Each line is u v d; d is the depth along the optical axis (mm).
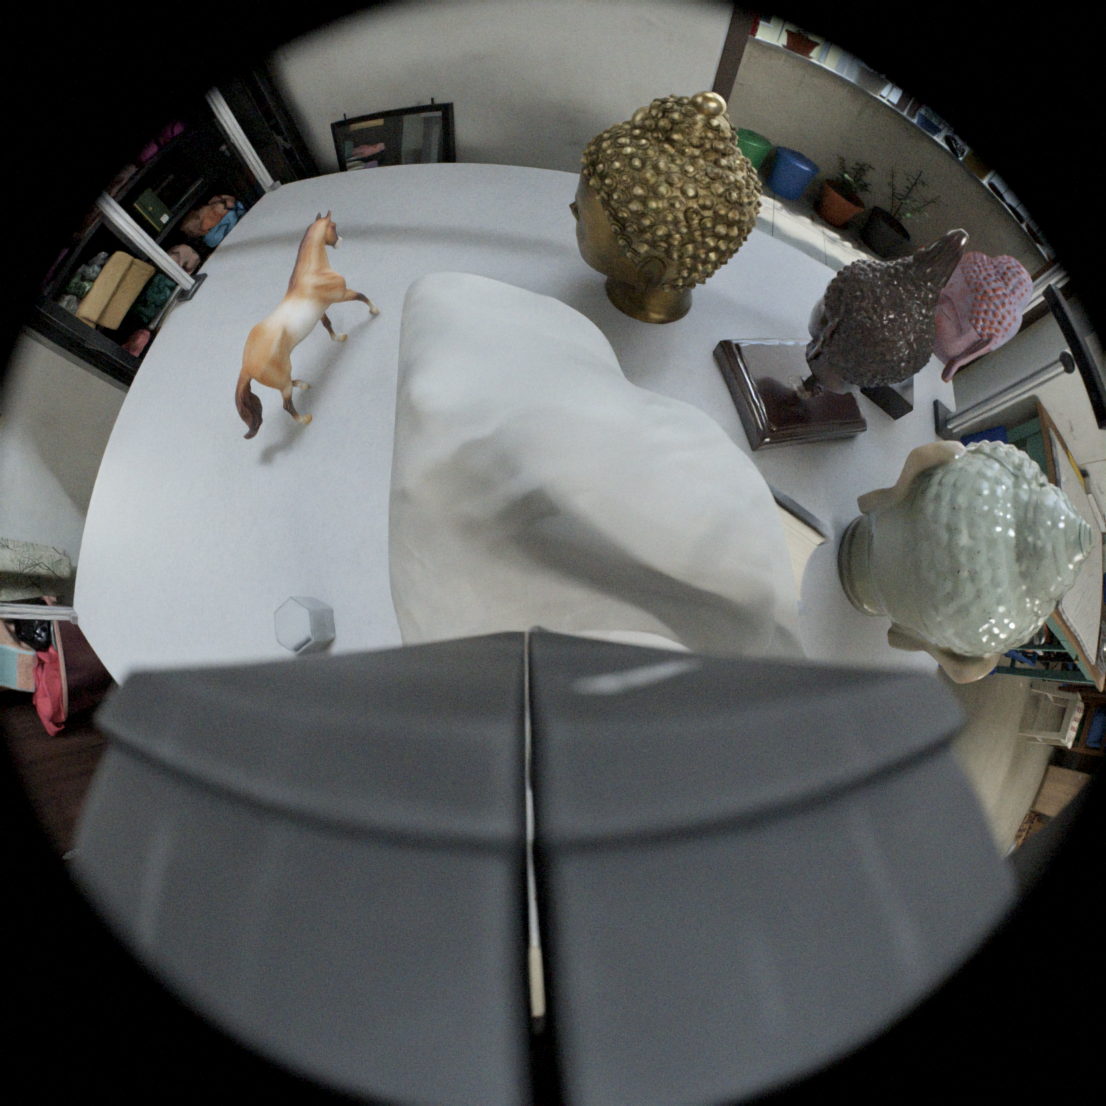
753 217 217
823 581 365
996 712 1086
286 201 430
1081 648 354
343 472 375
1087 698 724
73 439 579
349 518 370
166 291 591
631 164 189
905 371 204
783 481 374
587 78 357
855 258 1304
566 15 182
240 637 359
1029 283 93
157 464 379
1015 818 982
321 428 379
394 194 419
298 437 379
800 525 135
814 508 372
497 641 66
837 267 1289
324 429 379
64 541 636
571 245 402
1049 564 105
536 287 394
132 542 369
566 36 243
